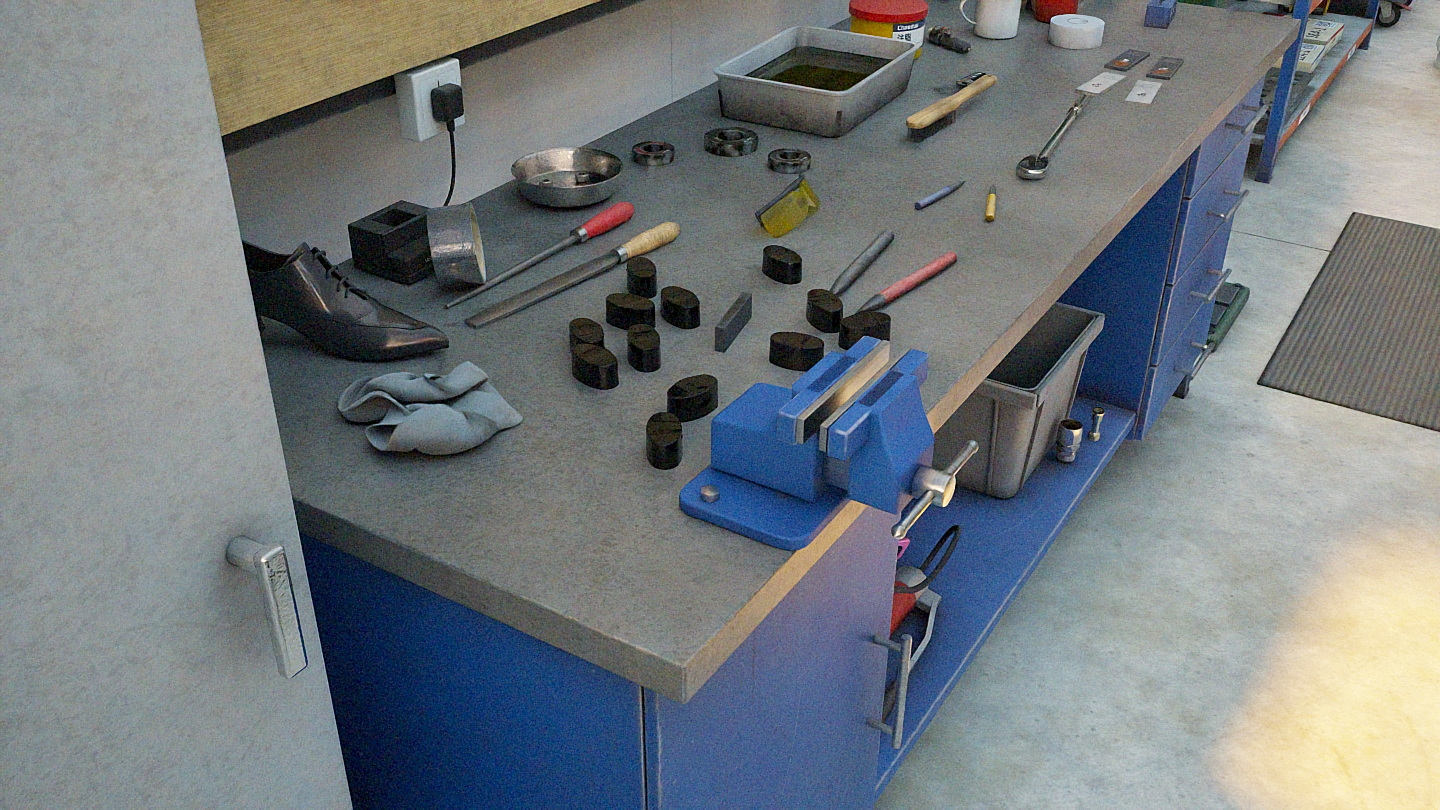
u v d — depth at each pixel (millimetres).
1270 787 2033
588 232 1667
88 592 861
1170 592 2433
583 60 2164
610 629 1043
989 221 1734
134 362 842
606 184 1748
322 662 1078
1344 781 2044
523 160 1811
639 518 1170
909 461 1116
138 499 875
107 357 824
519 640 1140
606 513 1176
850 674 1480
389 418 1276
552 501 1191
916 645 2020
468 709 1232
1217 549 2545
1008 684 2223
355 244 1578
